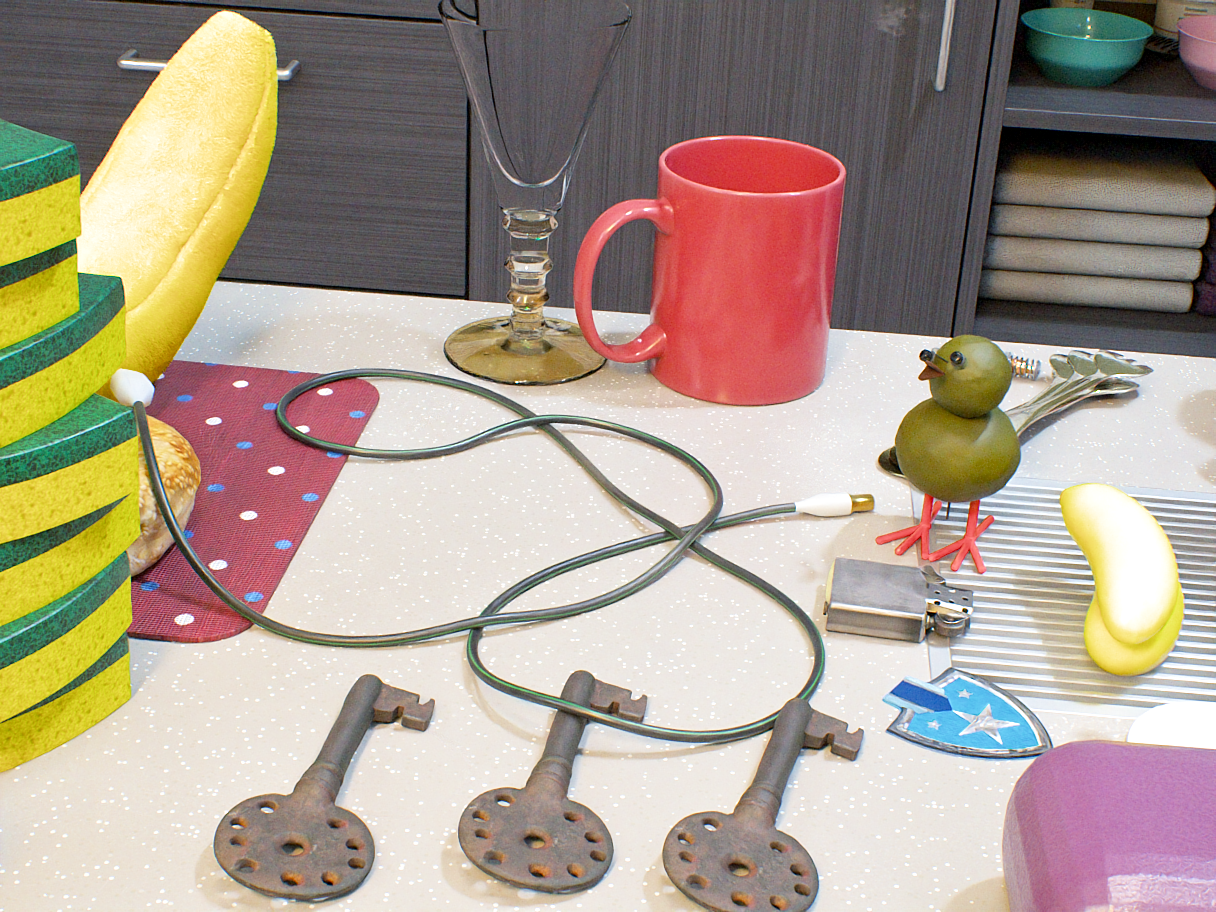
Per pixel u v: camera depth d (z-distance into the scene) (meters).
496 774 0.570
